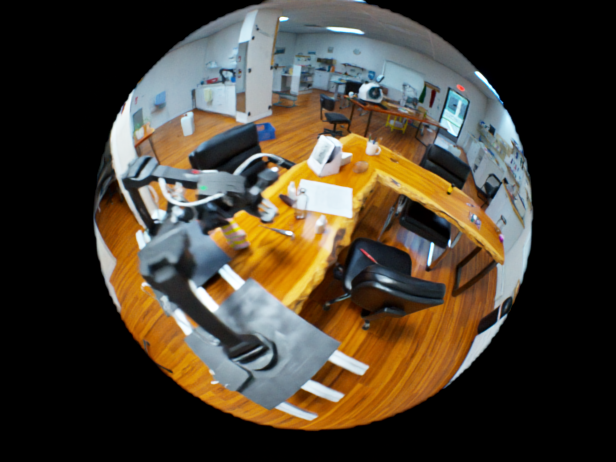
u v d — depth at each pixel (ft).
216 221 1.930
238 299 1.786
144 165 1.020
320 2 3.494
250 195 1.600
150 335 2.418
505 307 2.045
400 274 1.861
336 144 3.367
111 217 4.575
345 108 15.606
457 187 4.513
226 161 3.490
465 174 4.163
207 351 1.273
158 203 5.767
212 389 2.041
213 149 3.025
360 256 3.669
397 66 15.109
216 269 1.975
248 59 7.595
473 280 3.655
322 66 20.178
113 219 4.565
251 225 2.662
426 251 5.726
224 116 12.148
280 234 2.621
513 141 4.245
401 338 3.709
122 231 4.414
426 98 15.686
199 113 13.158
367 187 3.575
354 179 3.668
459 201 3.791
